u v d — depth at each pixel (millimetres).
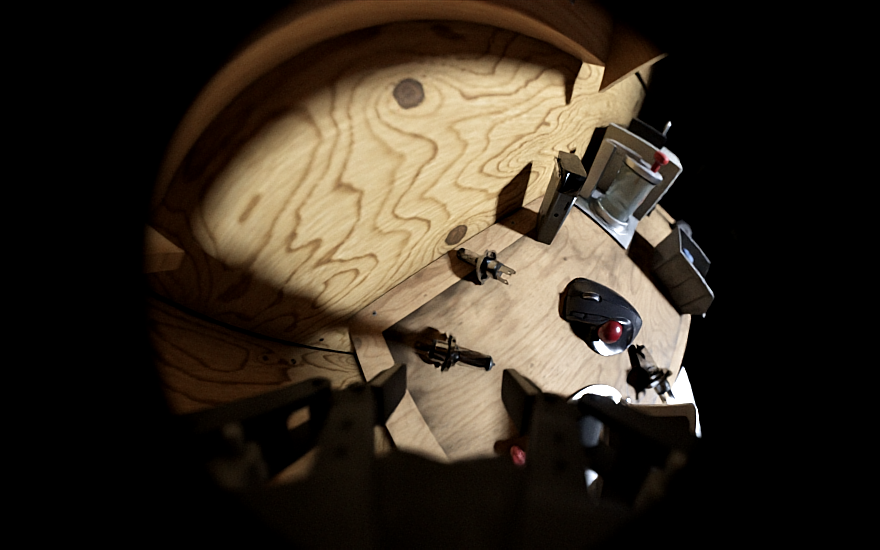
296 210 84
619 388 108
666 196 856
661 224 196
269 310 114
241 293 81
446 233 208
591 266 190
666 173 106
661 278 138
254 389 79
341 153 79
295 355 162
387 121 79
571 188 132
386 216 139
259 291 95
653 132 96
